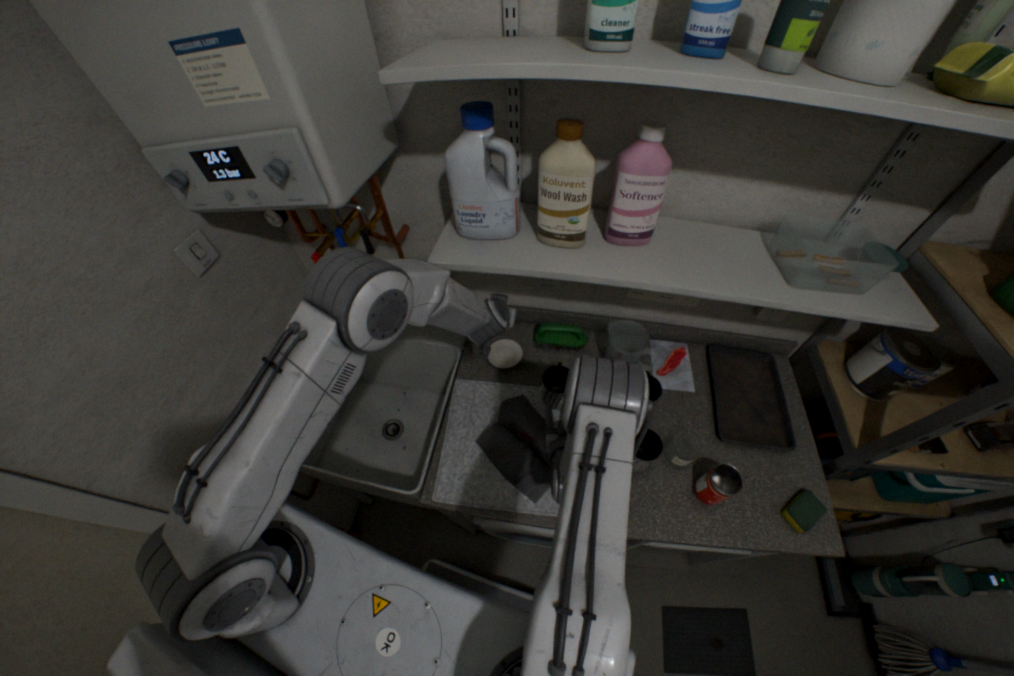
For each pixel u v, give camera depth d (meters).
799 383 1.125
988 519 0.847
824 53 0.361
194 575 0.243
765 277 0.608
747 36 0.443
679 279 0.609
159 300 0.640
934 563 0.979
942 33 0.370
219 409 0.826
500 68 0.369
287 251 1.012
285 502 0.436
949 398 0.764
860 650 1.124
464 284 1.056
